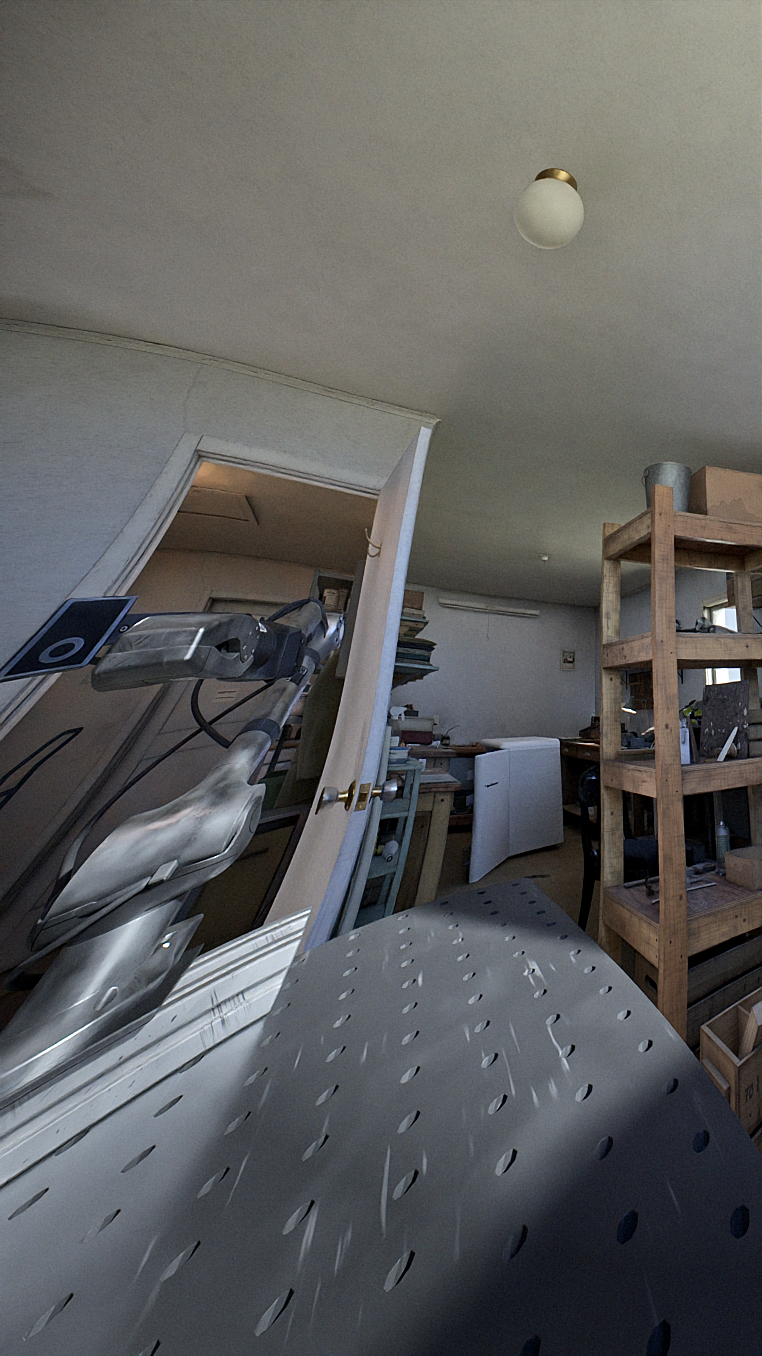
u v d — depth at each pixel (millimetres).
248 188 1386
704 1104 346
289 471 2054
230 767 615
